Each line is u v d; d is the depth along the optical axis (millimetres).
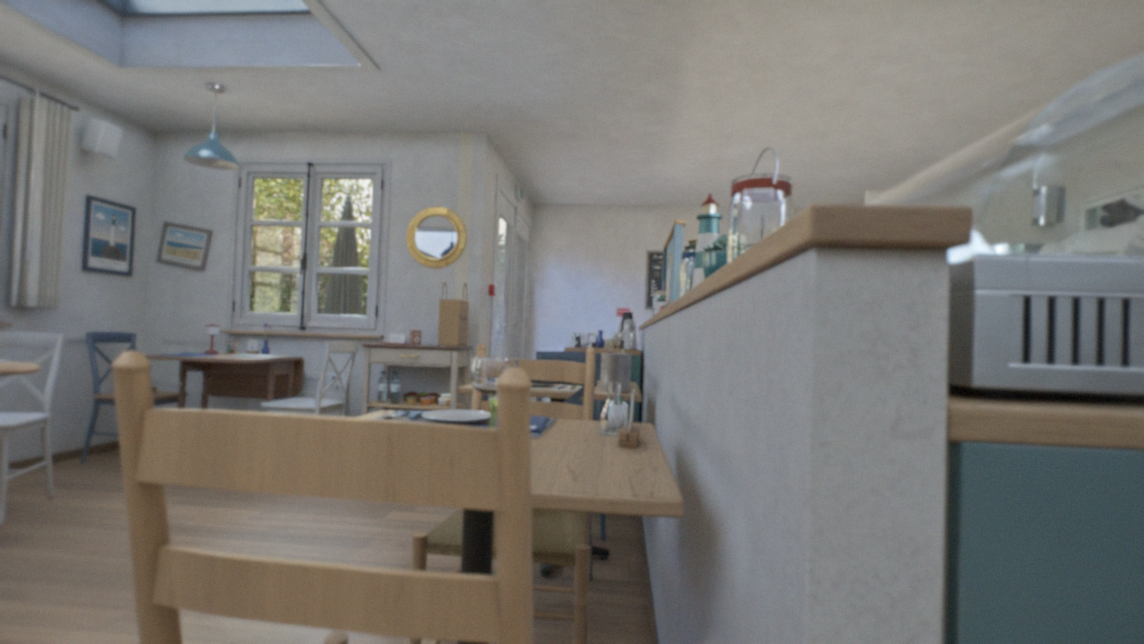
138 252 4503
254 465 473
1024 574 468
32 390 3057
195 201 4583
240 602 496
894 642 438
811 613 444
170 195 4604
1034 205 4194
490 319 4692
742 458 679
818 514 445
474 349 4342
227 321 4521
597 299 6550
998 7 2562
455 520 1560
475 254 4362
